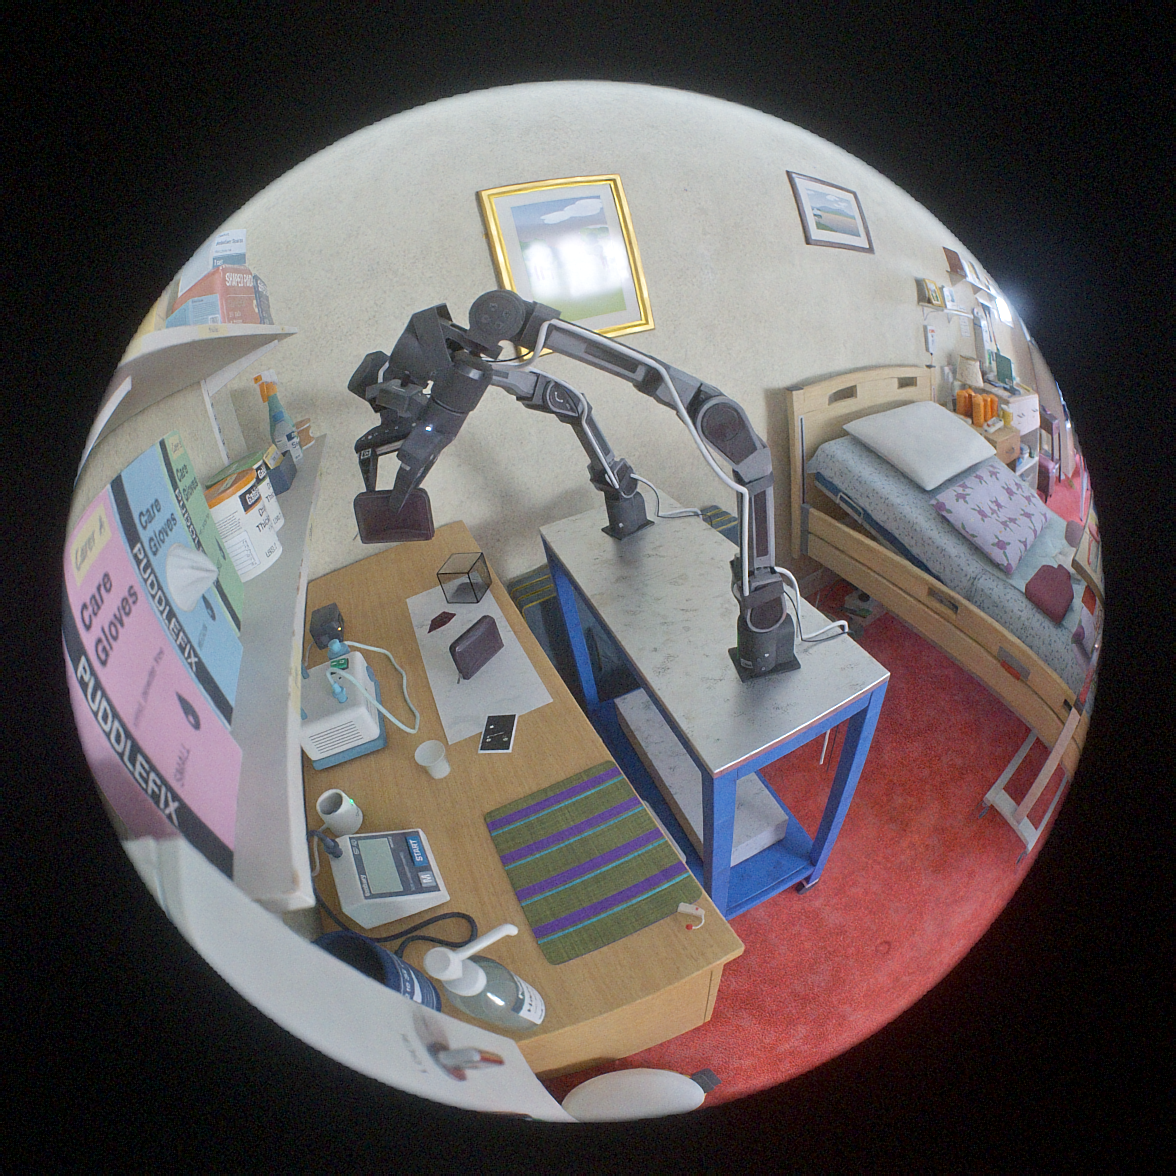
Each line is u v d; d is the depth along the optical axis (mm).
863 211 1437
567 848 623
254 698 358
